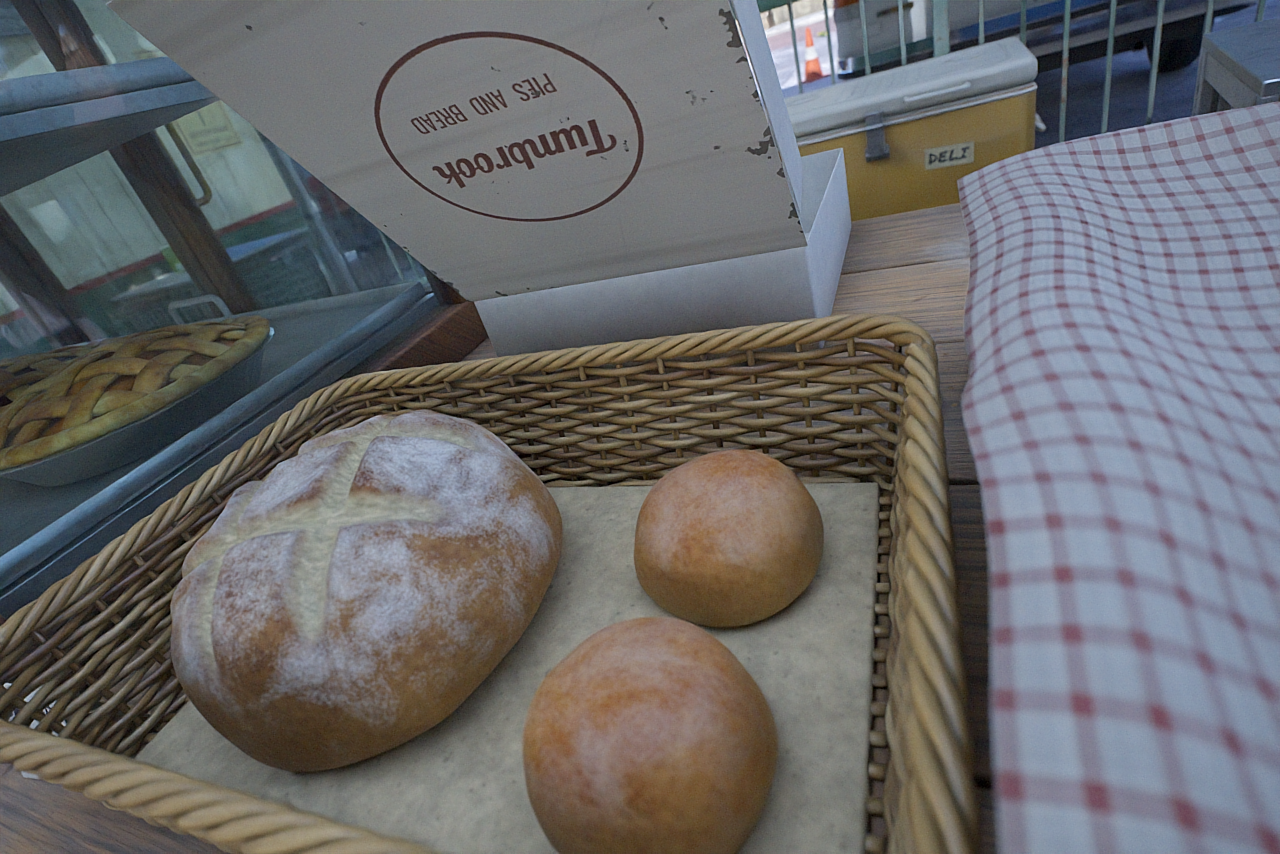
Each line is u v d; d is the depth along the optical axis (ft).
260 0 0.922
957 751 0.383
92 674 0.934
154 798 0.538
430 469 0.857
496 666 0.877
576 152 1.125
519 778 0.725
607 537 1.042
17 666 0.865
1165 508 0.379
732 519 0.786
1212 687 0.293
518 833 0.672
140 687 0.975
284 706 0.733
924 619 0.468
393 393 1.316
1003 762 0.281
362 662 0.726
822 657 0.743
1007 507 0.401
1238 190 0.786
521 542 0.851
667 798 0.545
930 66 5.206
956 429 1.065
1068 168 0.887
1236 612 0.337
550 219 1.310
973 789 0.372
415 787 0.754
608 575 0.965
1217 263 0.681
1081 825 0.253
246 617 0.745
